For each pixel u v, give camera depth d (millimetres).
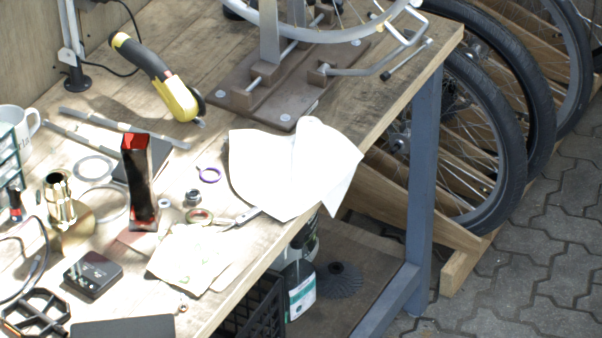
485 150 4024
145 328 2394
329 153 2705
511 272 3753
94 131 2821
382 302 3410
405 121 3615
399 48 2731
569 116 3796
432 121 3189
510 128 3388
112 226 2614
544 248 3816
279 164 2705
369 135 2797
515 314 3642
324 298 3423
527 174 3697
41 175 2725
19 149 2720
